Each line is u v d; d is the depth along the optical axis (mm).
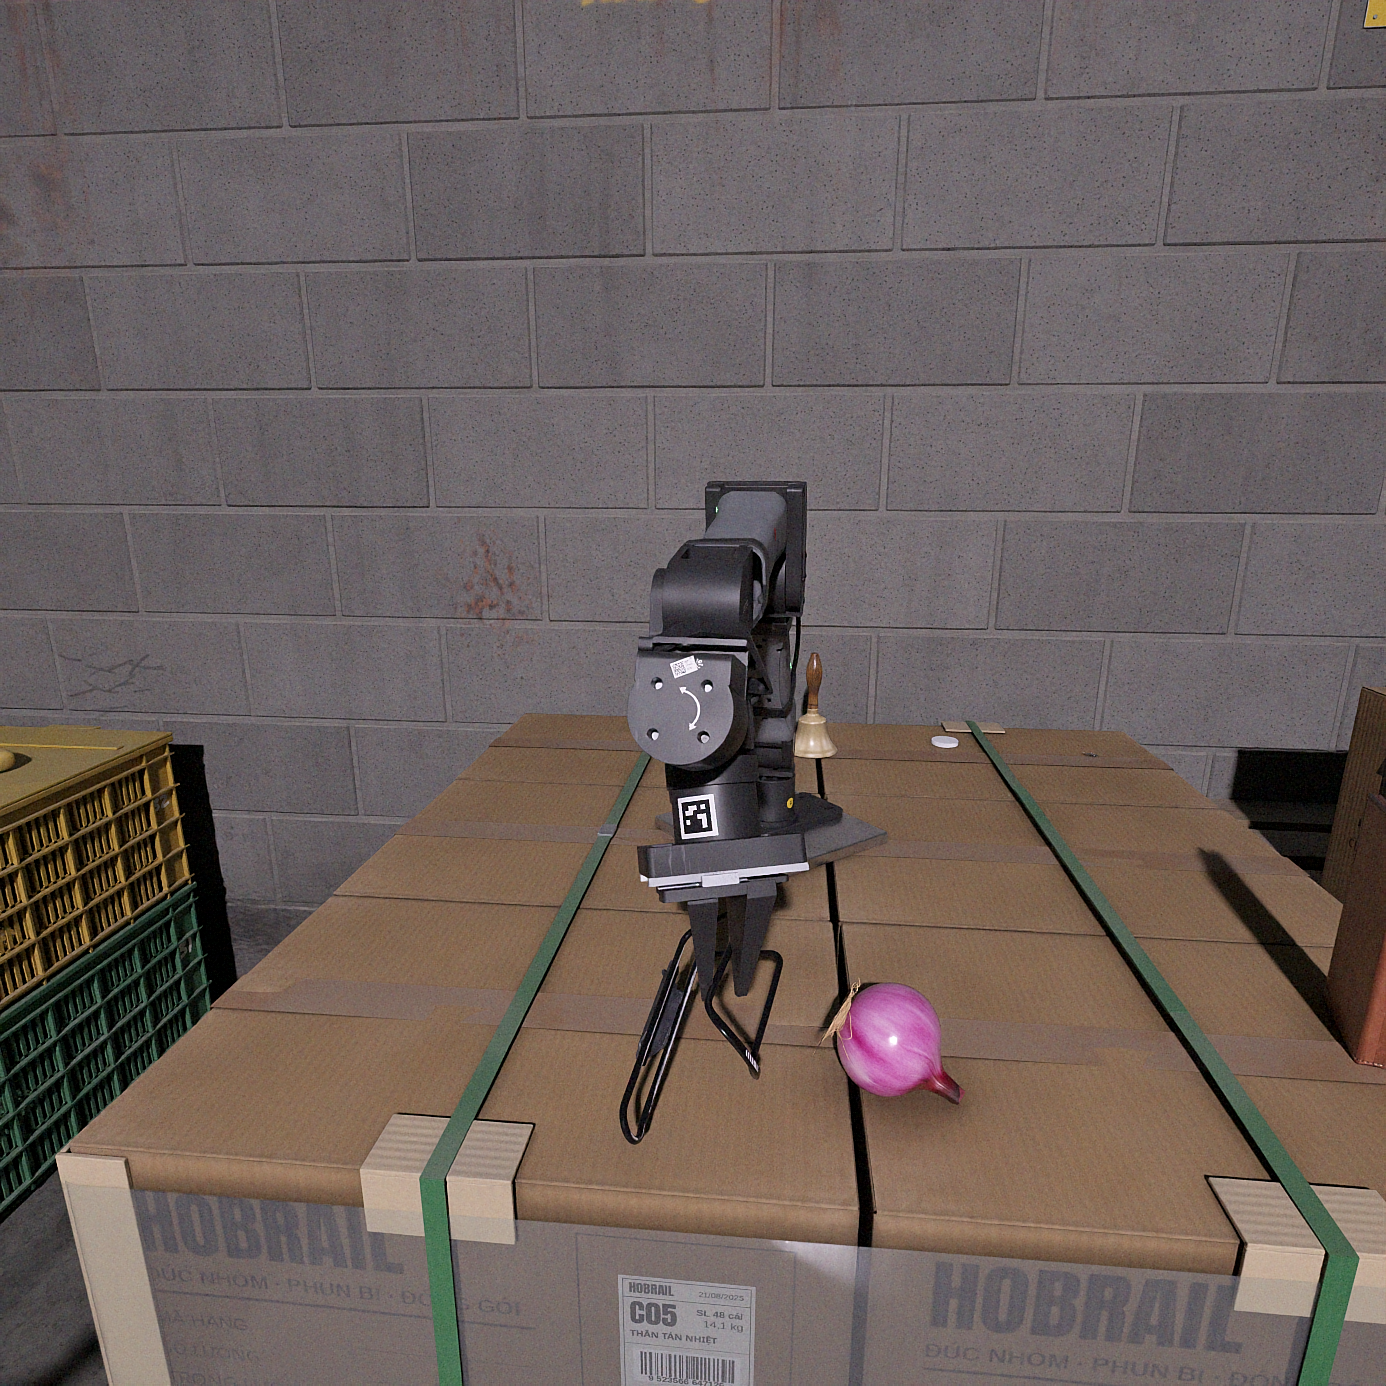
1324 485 1402
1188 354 1372
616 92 1355
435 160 1405
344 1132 591
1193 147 1296
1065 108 1301
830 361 1426
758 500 722
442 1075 646
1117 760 1345
